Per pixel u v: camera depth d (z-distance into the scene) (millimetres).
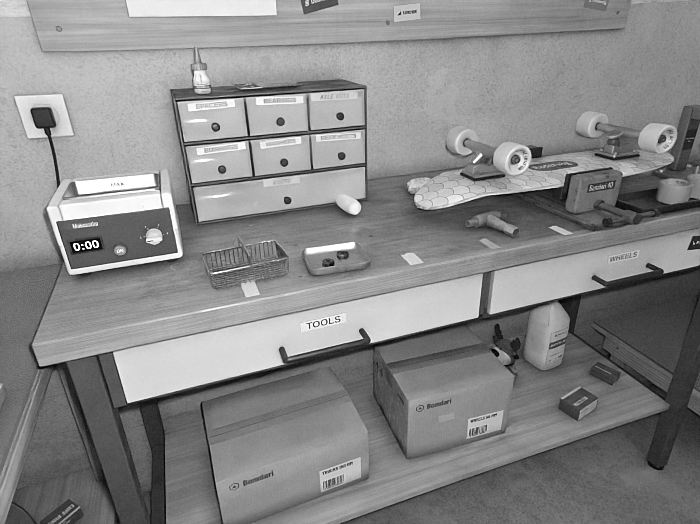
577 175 984
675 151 1249
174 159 1137
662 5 1433
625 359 1718
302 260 874
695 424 1695
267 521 1126
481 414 1280
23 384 742
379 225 1016
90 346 691
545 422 1377
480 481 1499
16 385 741
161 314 721
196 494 1196
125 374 760
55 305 754
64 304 755
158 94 1072
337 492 1188
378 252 896
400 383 1239
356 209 1052
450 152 1387
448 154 1387
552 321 1501
